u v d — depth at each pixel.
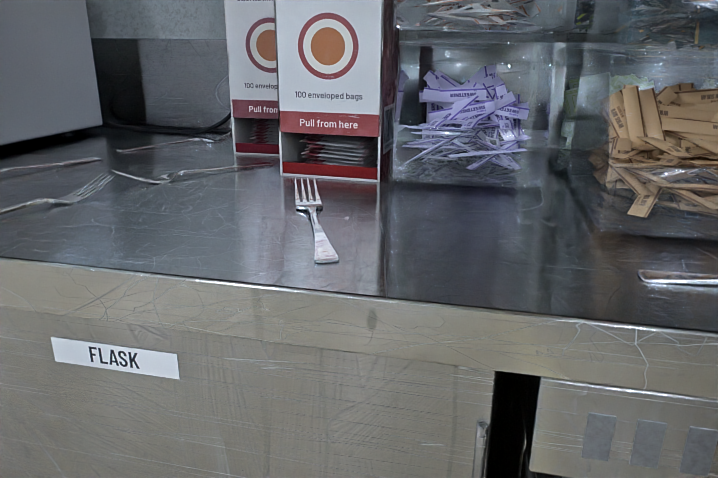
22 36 0.757
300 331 0.356
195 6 0.911
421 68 0.851
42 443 0.486
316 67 0.596
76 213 0.497
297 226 0.468
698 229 0.471
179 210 0.509
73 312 0.393
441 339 0.336
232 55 0.723
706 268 0.388
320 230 0.442
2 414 0.485
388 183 0.616
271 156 0.756
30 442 0.489
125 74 0.962
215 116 0.950
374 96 0.590
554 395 0.341
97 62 0.966
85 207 0.515
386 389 0.390
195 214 0.497
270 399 0.415
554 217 0.500
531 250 0.418
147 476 0.470
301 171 0.639
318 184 0.608
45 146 0.811
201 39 0.913
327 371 0.396
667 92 0.554
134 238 0.435
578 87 0.769
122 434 0.461
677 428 0.330
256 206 0.524
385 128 0.621
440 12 0.580
